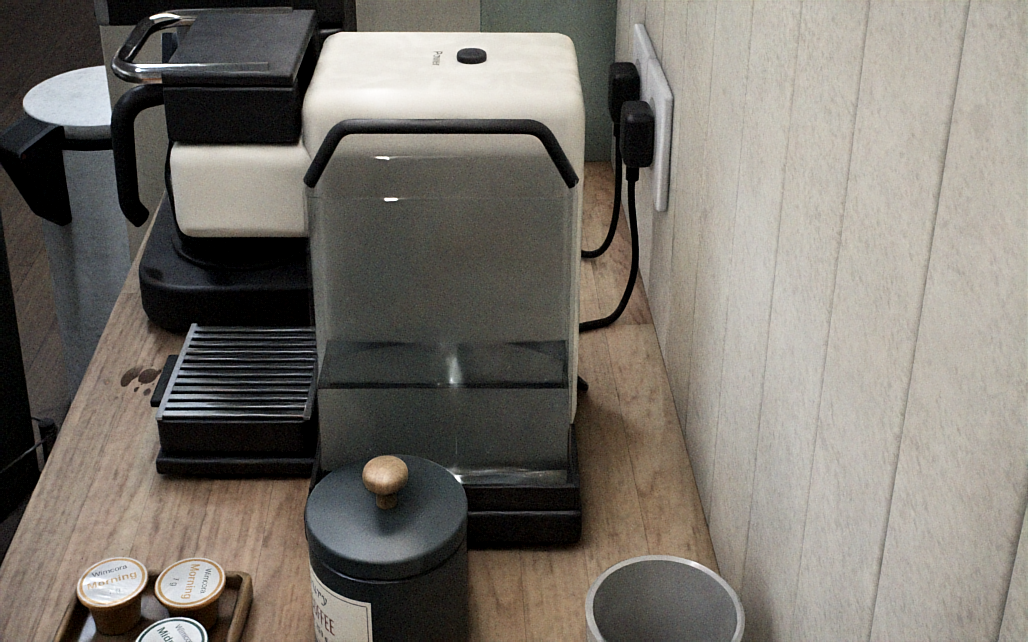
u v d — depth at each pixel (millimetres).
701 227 862
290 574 818
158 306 1047
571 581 814
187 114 786
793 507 634
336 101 783
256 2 944
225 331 976
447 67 822
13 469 2168
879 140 497
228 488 891
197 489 890
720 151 796
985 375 401
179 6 941
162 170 1727
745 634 746
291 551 836
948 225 429
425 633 714
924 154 450
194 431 882
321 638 733
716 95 806
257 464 889
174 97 781
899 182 476
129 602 749
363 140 790
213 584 760
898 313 479
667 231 1001
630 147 1000
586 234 1222
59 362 2817
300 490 890
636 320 1088
